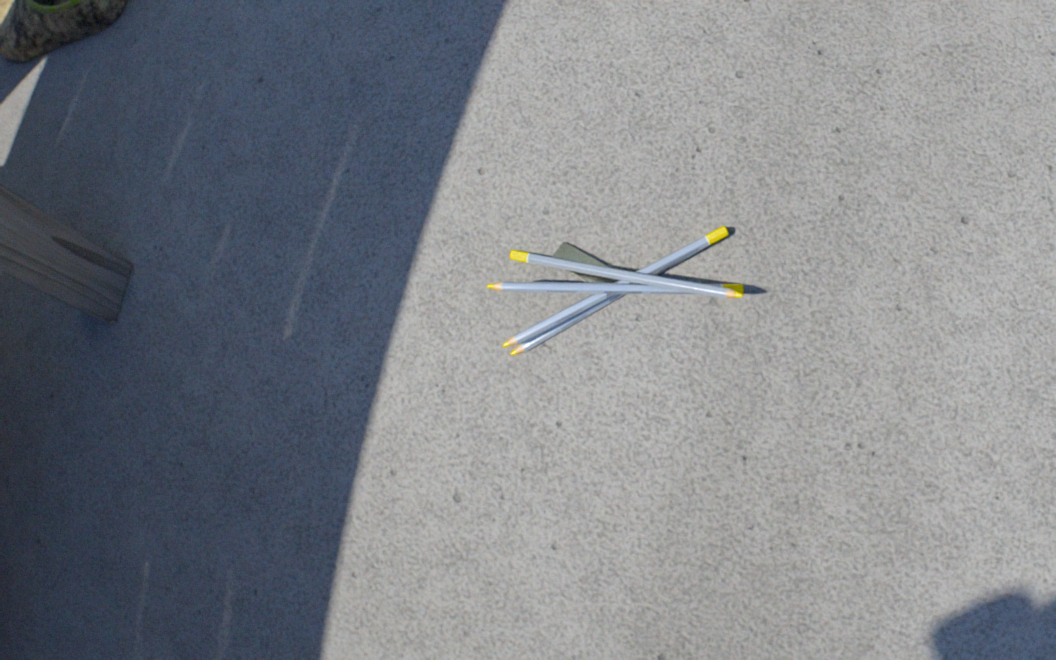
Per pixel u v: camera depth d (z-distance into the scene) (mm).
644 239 638
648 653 527
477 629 529
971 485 571
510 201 648
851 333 612
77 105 685
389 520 557
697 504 568
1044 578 544
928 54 694
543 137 668
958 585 545
